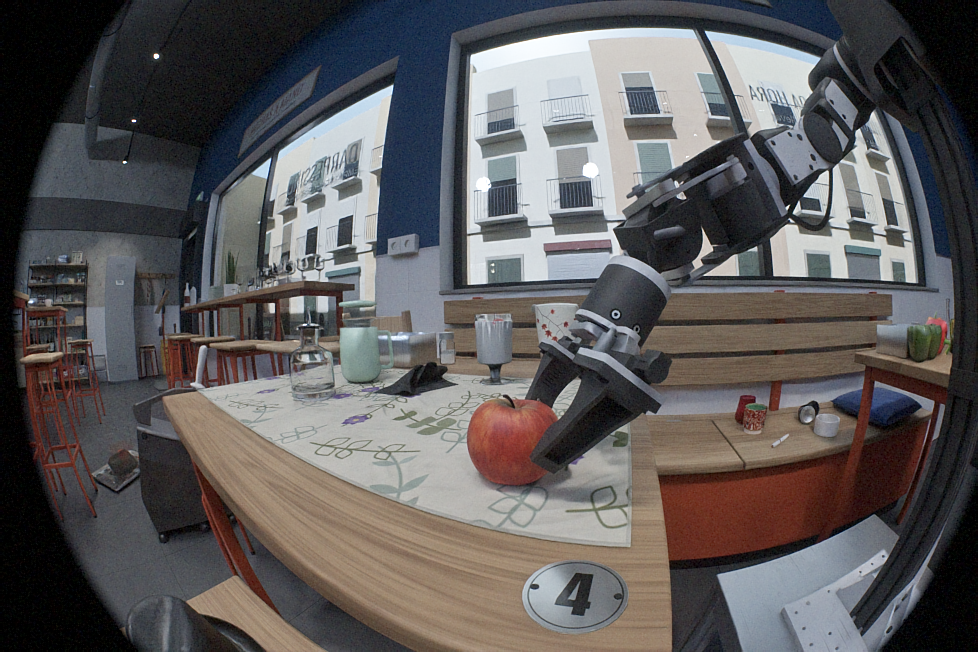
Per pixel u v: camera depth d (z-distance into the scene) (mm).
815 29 568
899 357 304
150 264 2670
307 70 1901
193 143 2990
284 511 142
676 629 461
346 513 157
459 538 146
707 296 993
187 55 1205
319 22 1926
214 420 259
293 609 482
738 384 997
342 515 154
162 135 2232
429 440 289
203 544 550
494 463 191
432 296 1422
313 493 172
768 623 147
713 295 985
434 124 1408
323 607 538
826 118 158
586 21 1231
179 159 2840
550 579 111
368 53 1610
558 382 270
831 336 793
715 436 823
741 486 634
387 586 102
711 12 909
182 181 3045
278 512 139
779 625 132
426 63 1430
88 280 1324
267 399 378
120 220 1862
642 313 202
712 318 989
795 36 732
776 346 895
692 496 684
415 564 121
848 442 488
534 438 191
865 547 139
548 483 206
